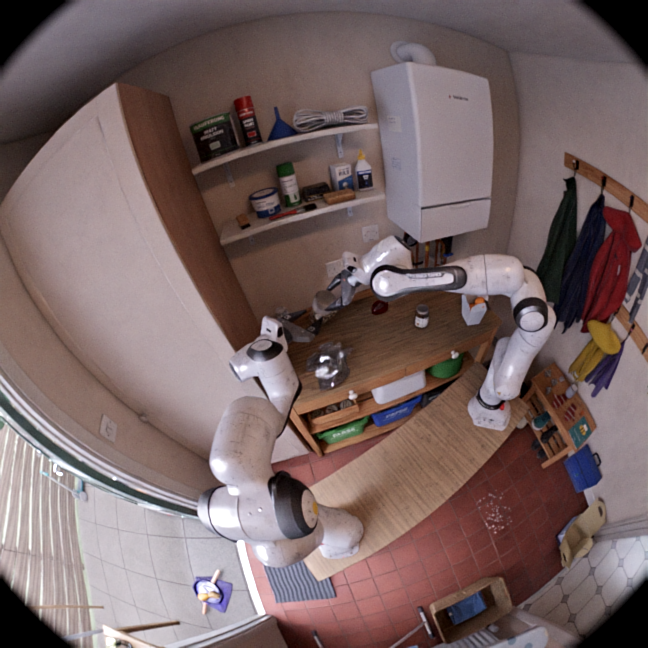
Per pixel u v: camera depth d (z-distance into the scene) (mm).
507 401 937
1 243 243
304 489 359
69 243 421
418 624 620
